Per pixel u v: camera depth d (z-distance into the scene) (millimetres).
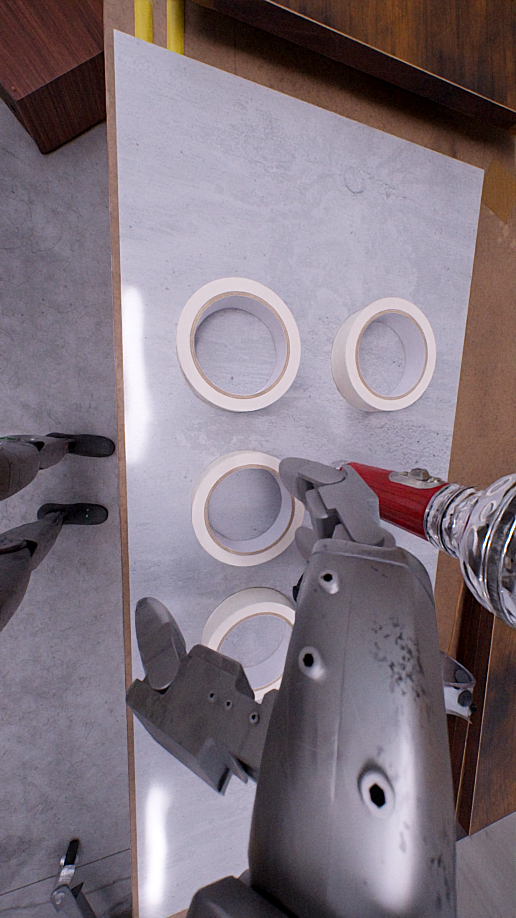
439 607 364
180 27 207
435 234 288
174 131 214
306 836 52
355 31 209
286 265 251
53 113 735
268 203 240
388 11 214
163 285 226
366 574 82
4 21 643
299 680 68
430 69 229
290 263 252
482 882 810
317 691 64
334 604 77
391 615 71
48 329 868
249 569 280
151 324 227
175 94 211
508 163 303
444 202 286
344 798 53
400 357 296
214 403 224
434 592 357
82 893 1082
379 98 256
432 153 276
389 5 214
